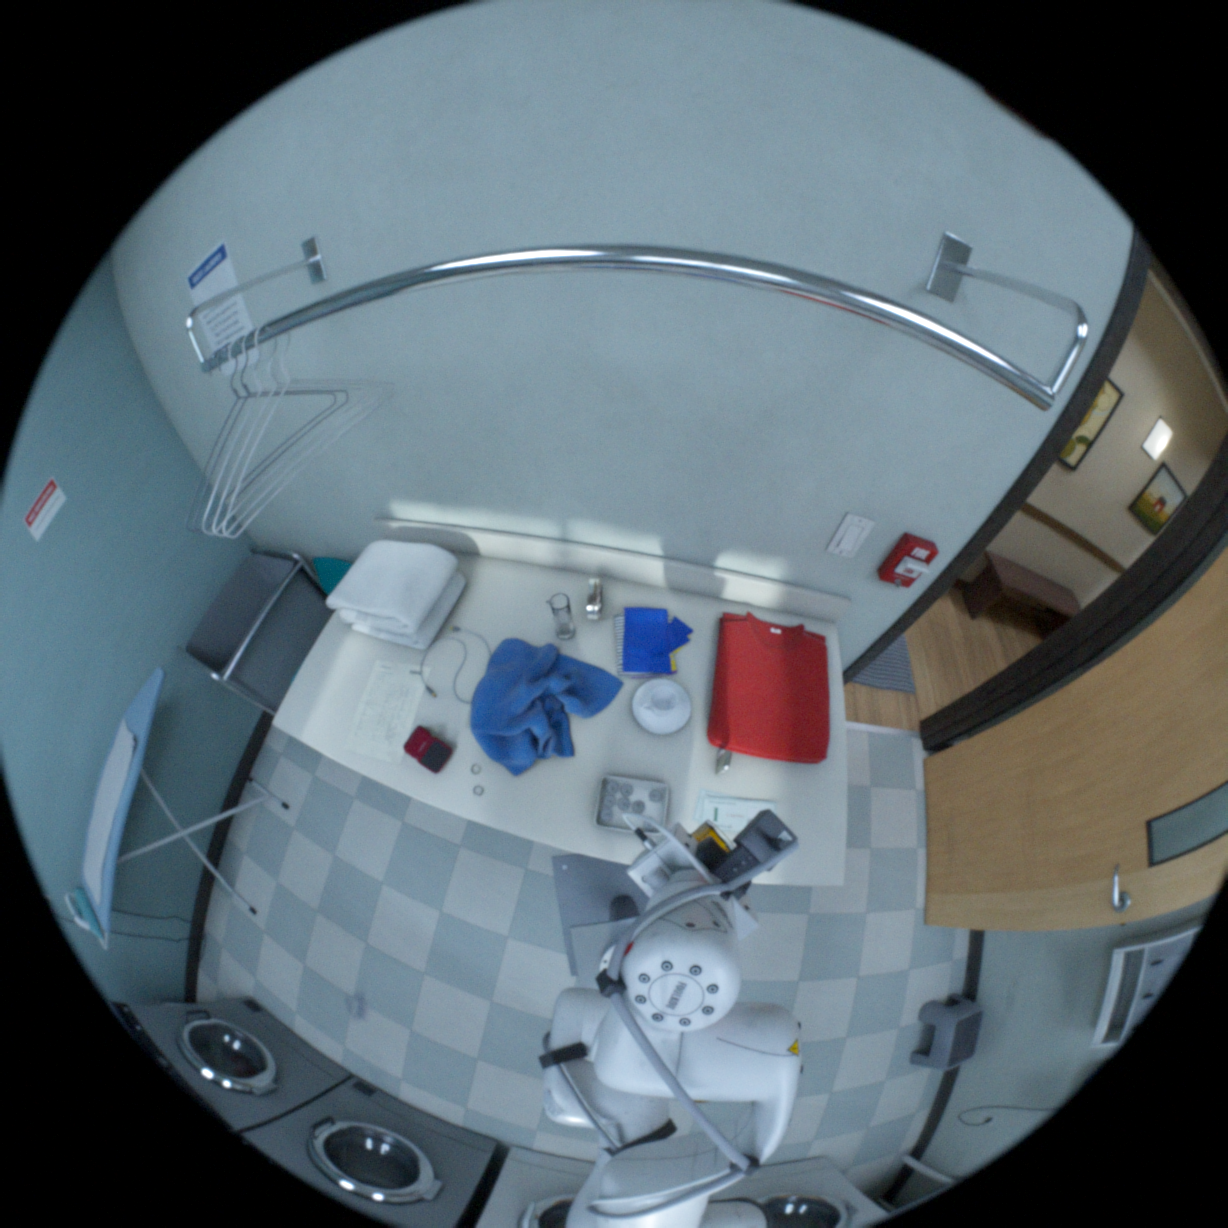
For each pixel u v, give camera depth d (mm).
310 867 1128
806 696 751
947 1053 544
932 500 568
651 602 916
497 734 656
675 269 196
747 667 787
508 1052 819
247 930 849
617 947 169
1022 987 542
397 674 771
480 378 575
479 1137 509
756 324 424
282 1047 478
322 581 1211
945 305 295
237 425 678
